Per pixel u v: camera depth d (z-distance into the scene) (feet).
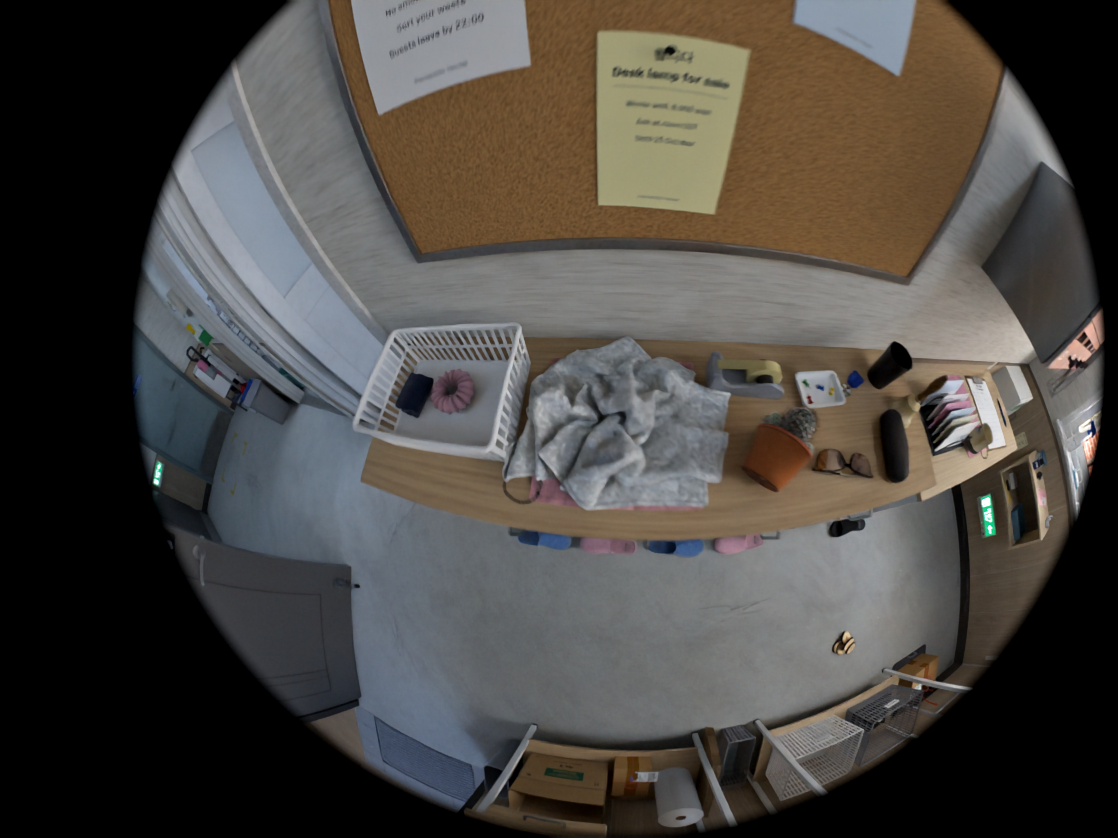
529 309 1.704
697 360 1.790
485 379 1.737
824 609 2.692
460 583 3.238
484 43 0.497
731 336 1.820
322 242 1.138
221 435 3.673
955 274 1.020
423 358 1.796
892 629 1.990
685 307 1.627
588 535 1.228
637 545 3.718
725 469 1.392
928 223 0.812
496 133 0.802
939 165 0.555
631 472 1.284
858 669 1.728
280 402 4.546
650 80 0.647
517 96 0.690
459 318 1.793
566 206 1.088
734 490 1.323
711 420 1.543
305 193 0.828
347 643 1.864
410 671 2.021
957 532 2.601
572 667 2.543
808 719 1.220
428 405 1.629
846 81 0.480
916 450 1.280
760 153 0.819
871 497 1.178
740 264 1.332
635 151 0.875
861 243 1.041
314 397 5.132
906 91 0.389
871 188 0.799
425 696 1.754
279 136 0.480
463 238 1.208
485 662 2.452
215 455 3.147
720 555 3.537
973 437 1.317
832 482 1.277
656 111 0.741
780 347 1.830
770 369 1.462
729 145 0.813
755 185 0.935
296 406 4.948
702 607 3.079
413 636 2.491
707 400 1.603
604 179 0.978
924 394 1.215
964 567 1.961
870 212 0.893
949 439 1.368
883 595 2.500
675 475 1.288
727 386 1.560
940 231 0.801
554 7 0.423
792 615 2.764
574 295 1.594
